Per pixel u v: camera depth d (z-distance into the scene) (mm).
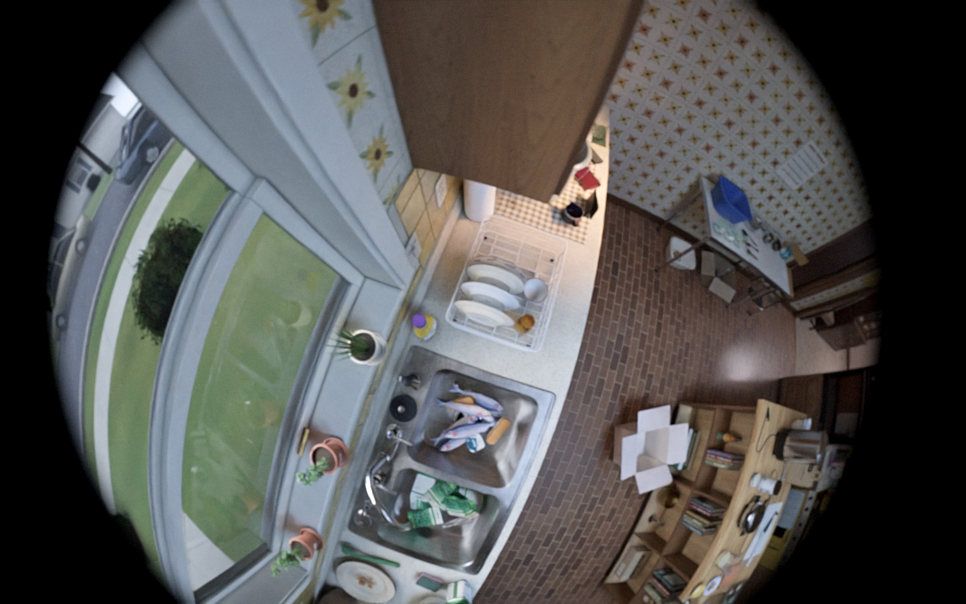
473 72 276
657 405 1644
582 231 1024
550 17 171
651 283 1914
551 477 1542
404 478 940
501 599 1218
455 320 916
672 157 1387
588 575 1247
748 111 714
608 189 2016
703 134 1075
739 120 809
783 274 1131
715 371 1681
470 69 273
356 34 206
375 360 697
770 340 1714
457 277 976
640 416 1359
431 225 794
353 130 307
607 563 1270
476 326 903
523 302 947
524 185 474
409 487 931
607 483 1500
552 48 208
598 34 169
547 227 1028
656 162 1508
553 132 333
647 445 1520
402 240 629
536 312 913
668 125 1184
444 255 1001
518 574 1300
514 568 1321
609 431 1615
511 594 1233
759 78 492
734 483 833
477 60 256
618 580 1113
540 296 909
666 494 1246
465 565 672
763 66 413
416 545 730
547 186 452
